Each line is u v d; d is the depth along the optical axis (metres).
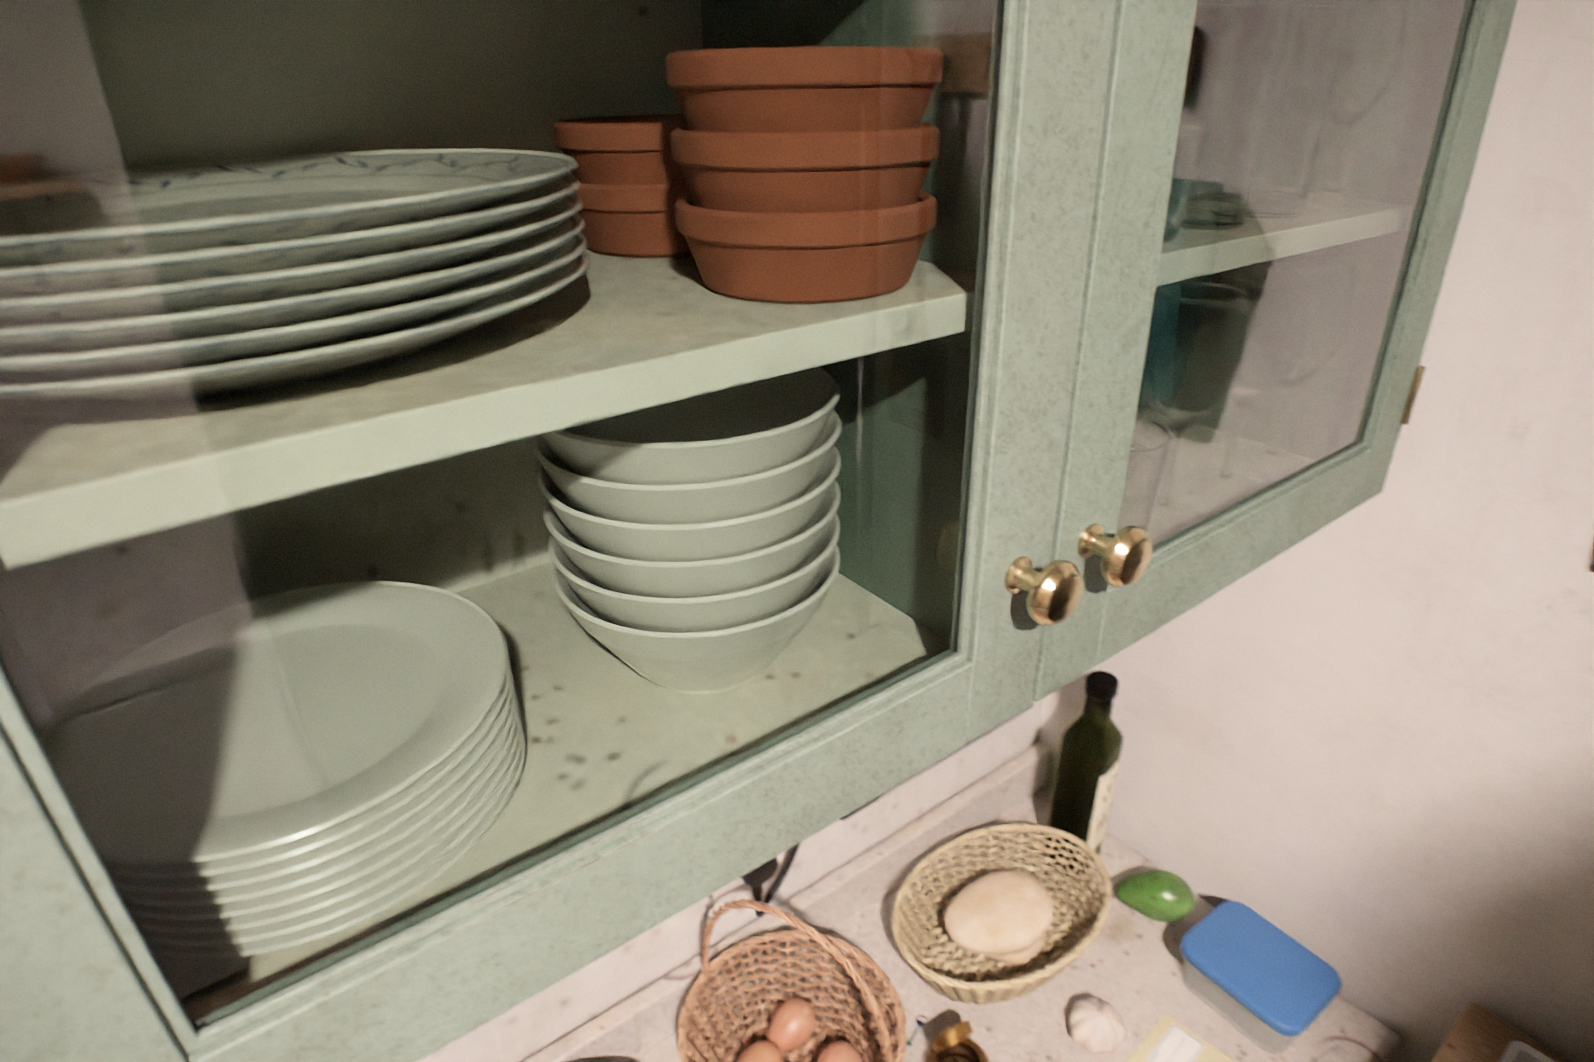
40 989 0.236
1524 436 0.680
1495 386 0.687
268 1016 0.288
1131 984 0.964
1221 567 0.610
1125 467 0.484
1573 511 0.667
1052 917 0.971
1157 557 0.554
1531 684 0.724
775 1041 0.874
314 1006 0.293
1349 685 0.855
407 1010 0.318
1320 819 0.920
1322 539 0.837
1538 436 0.672
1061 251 0.388
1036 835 1.077
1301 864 0.953
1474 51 0.581
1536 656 0.715
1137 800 1.121
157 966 0.260
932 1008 0.945
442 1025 0.331
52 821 0.227
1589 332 0.628
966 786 1.164
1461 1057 0.775
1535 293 0.648
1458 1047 0.783
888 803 1.066
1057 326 0.404
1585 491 0.657
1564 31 0.588
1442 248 0.658
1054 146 0.362
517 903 0.332
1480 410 0.700
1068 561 0.436
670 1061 0.896
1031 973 0.967
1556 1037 0.779
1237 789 0.994
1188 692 1.012
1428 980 0.868
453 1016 0.333
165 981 0.263
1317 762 0.905
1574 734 0.707
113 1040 0.254
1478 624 0.745
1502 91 0.627
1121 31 0.362
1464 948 0.830
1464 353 0.698
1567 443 0.658
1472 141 0.625
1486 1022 0.803
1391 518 0.780
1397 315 0.665
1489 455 0.704
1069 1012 0.937
